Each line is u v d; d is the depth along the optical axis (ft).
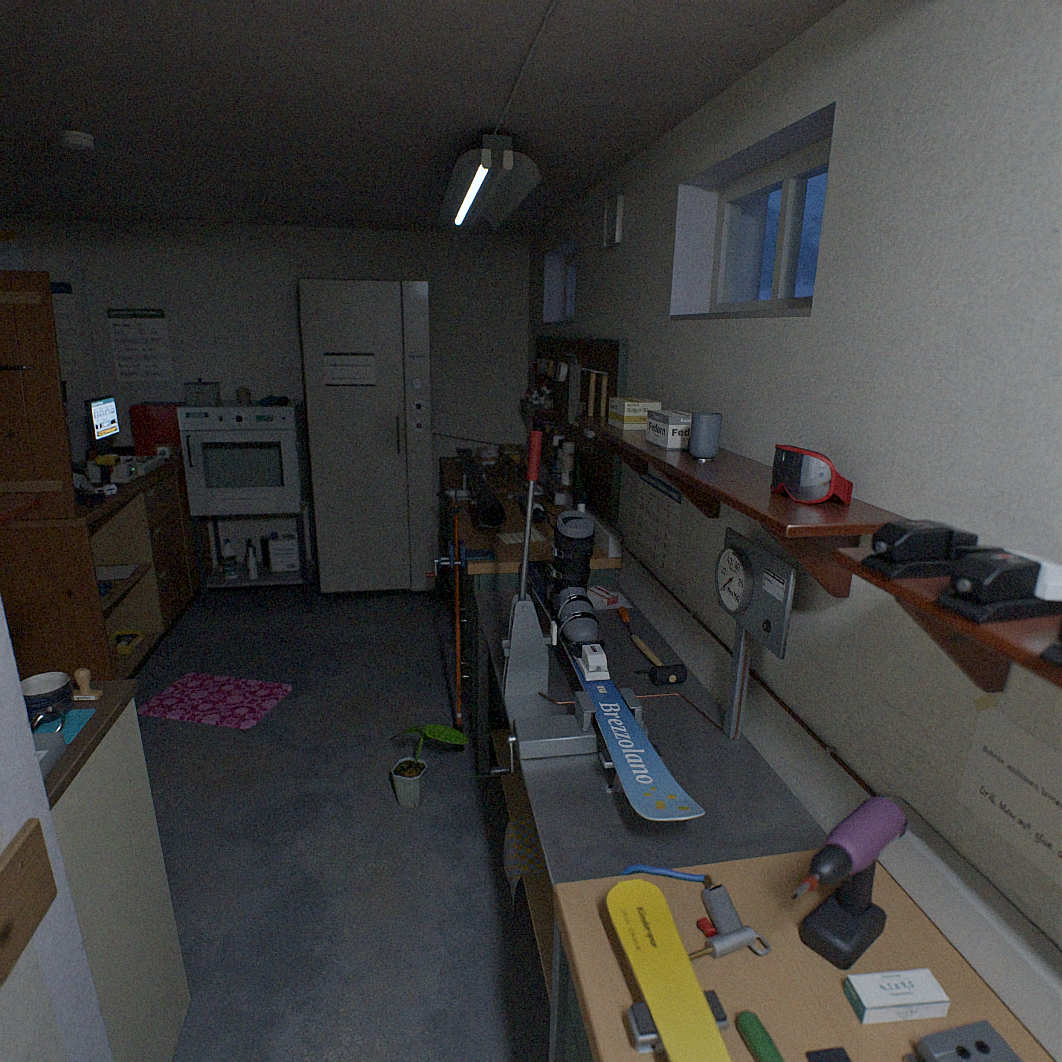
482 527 10.063
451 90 5.807
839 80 4.150
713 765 5.086
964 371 3.306
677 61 5.067
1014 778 3.075
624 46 4.826
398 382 13.594
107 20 4.480
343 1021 5.721
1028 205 2.912
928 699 3.616
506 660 6.075
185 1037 5.531
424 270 14.422
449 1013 5.820
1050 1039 2.689
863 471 4.091
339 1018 5.746
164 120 6.722
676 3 4.163
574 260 12.575
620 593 8.440
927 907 3.376
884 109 3.772
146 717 10.153
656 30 4.551
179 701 10.516
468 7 4.283
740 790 4.807
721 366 5.909
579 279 10.596
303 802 8.424
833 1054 2.695
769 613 4.661
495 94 5.887
